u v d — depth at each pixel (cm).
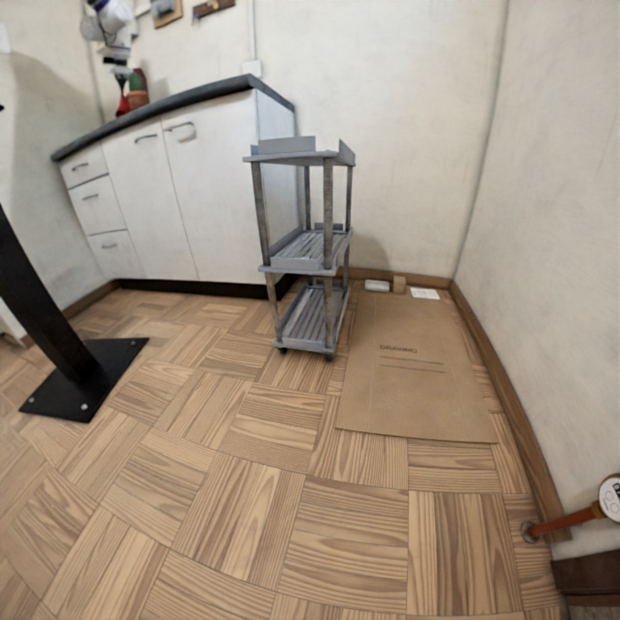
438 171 88.2
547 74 35.0
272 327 91.9
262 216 49.1
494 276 74.9
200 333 87.9
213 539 34.2
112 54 50.5
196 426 54.9
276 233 90.2
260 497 42.1
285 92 77.1
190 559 30.5
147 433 51.2
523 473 43.3
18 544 21.4
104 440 47.3
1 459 33.9
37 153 59.8
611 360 28.0
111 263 104.6
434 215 101.0
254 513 39.3
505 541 32.4
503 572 27.9
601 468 25.3
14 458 35.6
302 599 27.4
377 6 50.2
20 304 39.7
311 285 105.7
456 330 90.4
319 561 32.8
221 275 97.2
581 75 25.5
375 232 112.4
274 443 53.0
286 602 26.8
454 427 55.1
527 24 34.5
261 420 58.0
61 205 80.3
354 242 117.8
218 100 53.7
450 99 68.5
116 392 60.9
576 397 34.9
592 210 31.9
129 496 37.6
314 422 58.1
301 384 68.6
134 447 47.4
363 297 111.3
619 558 15.6
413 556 32.9
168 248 92.5
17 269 37.8
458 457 48.9
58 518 29.1
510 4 37.4
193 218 81.7
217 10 53.2
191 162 67.5
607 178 27.0
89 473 39.3
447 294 118.2
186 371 70.8
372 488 44.4
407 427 55.9
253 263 90.7
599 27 16.4
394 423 57.0
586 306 34.8
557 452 36.5
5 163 47.8
